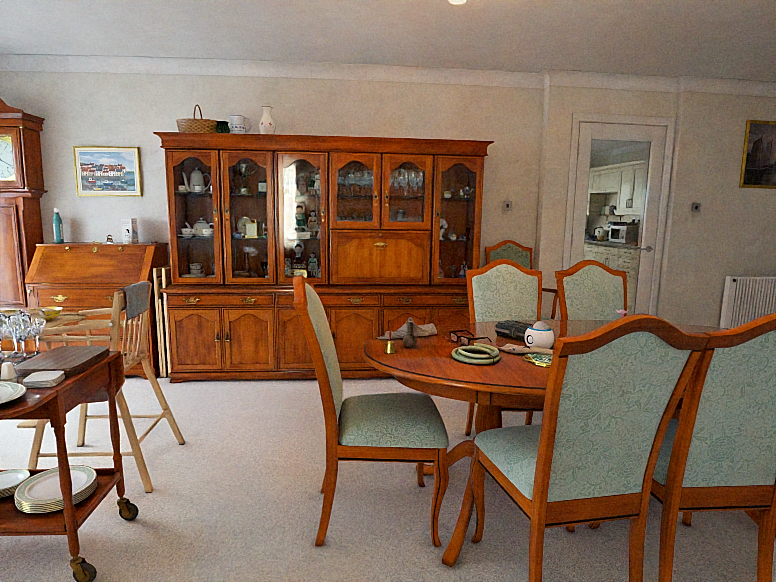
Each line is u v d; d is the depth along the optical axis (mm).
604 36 3091
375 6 2720
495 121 4057
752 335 1286
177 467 2403
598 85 3967
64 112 3727
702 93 4002
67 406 1563
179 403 3213
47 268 3517
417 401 2025
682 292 4285
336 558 1785
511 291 2673
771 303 4296
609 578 1693
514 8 2708
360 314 3633
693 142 4065
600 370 1271
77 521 1604
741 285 4227
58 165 3787
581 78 3928
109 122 3772
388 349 1890
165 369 3689
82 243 3721
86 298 3523
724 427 1426
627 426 1372
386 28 3047
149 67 3721
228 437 2741
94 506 1721
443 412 3145
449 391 1701
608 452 1393
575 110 3991
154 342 3679
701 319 4348
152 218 3925
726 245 4250
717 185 4150
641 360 1278
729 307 4251
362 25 3003
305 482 2296
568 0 2585
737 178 4157
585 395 1301
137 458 2169
